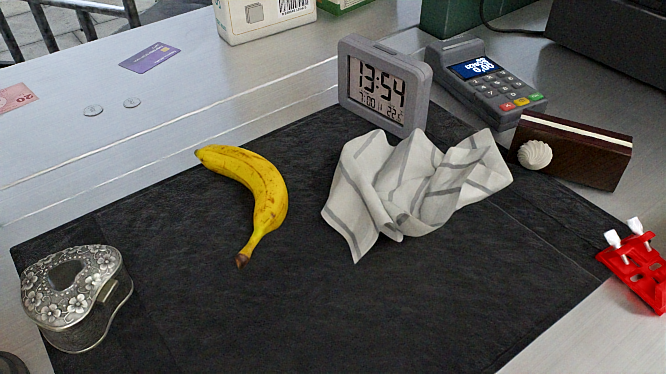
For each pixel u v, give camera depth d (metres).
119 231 0.549
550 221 0.548
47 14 2.994
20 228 0.560
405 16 0.909
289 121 0.691
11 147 0.662
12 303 0.490
